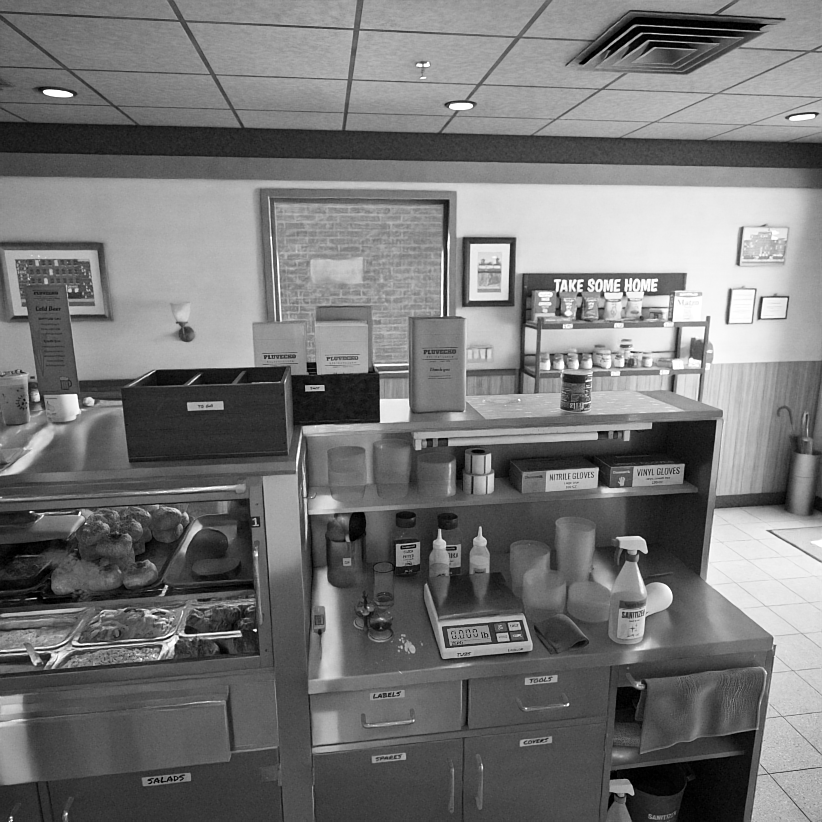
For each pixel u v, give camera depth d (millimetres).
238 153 3787
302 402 1630
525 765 1598
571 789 1636
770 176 4288
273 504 1348
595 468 1890
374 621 1623
